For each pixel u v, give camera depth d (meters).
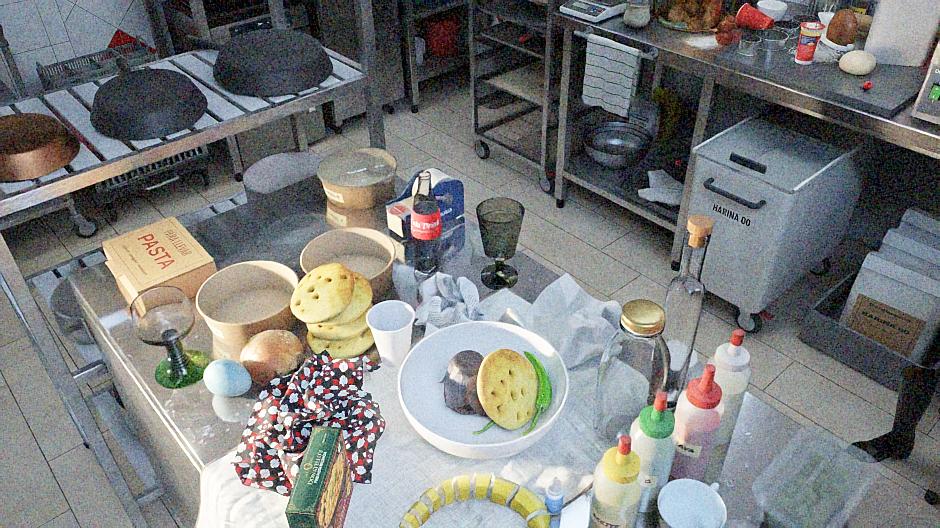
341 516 0.962
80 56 3.170
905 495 0.998
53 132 1.412
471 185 3.353
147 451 1.695
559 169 3.067
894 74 2.123
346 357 1.220
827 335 2.412
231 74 1.642
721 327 2.560
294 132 2.186
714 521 0.950
